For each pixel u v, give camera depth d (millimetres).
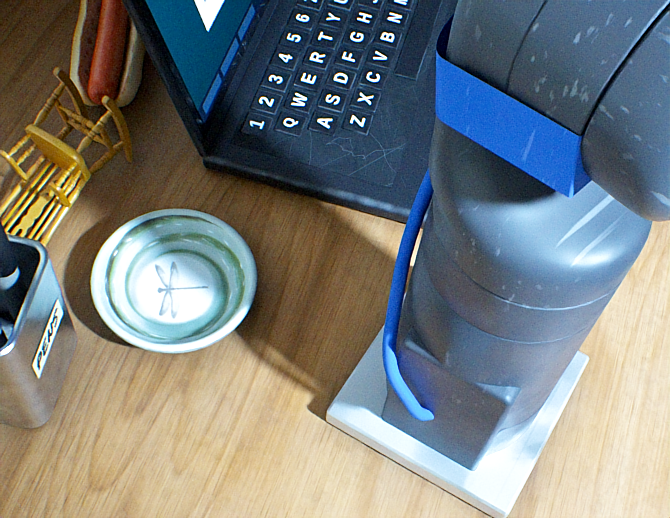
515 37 288
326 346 572
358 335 580
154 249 570
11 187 582
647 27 268
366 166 620
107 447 518
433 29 688
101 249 548
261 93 630
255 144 612
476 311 407
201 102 583
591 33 274
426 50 677
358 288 595
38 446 511
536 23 281
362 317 586
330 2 681
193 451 527
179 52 549
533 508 549
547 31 280
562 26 278
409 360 470
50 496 500
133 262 563
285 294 584
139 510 506
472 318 413
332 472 537
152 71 645
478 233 368
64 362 521
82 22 617
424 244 424
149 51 524
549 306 390
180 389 542
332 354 571
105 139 563
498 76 303
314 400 555
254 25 641
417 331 461
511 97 307
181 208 598
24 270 486
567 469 564
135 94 609
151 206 595
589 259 372
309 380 560
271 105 627
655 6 267
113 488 509
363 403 544
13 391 466
